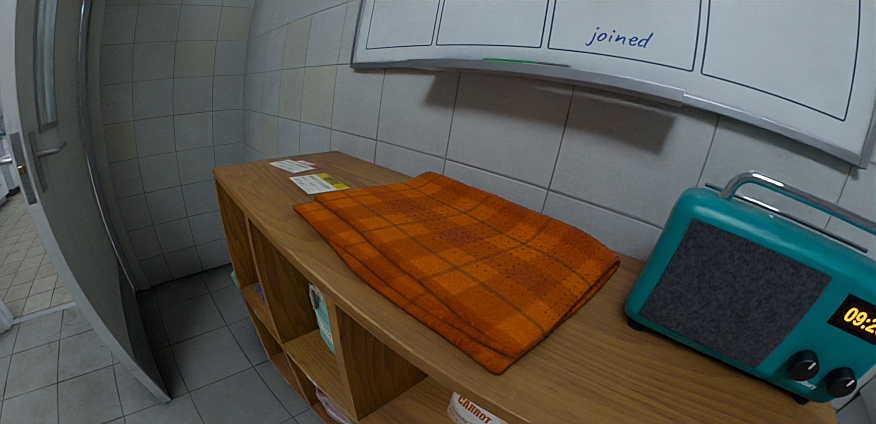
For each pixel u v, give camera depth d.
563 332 0.244
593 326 0.253
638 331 0.246
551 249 0.342
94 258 0.596
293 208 0.391
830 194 0.201
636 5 0.285
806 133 0.202
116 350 0.490
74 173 0.559
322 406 0.698
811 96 0.185
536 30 0.383
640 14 0.288
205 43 0.984
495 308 0.236
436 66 0.431
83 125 0.687
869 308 0.085
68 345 0.604
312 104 0.824
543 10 0.365
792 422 0.108
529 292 0.265
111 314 0.556
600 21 0.324
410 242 0.325
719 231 0.174
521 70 0.354
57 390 0.407
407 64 0.464
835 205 0.124
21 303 0.600
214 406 0.712
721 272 0.176
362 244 0.316
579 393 0.178
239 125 1.322
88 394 0.482
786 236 0.142
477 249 0.334
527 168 0.475
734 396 0.153
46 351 0.507
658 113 0.331
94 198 0.792
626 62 0.325
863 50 0.116
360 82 0.666
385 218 0.375
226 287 1.352
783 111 0.216
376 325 0.230
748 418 0.128
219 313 1.166
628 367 0.201
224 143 1.297
